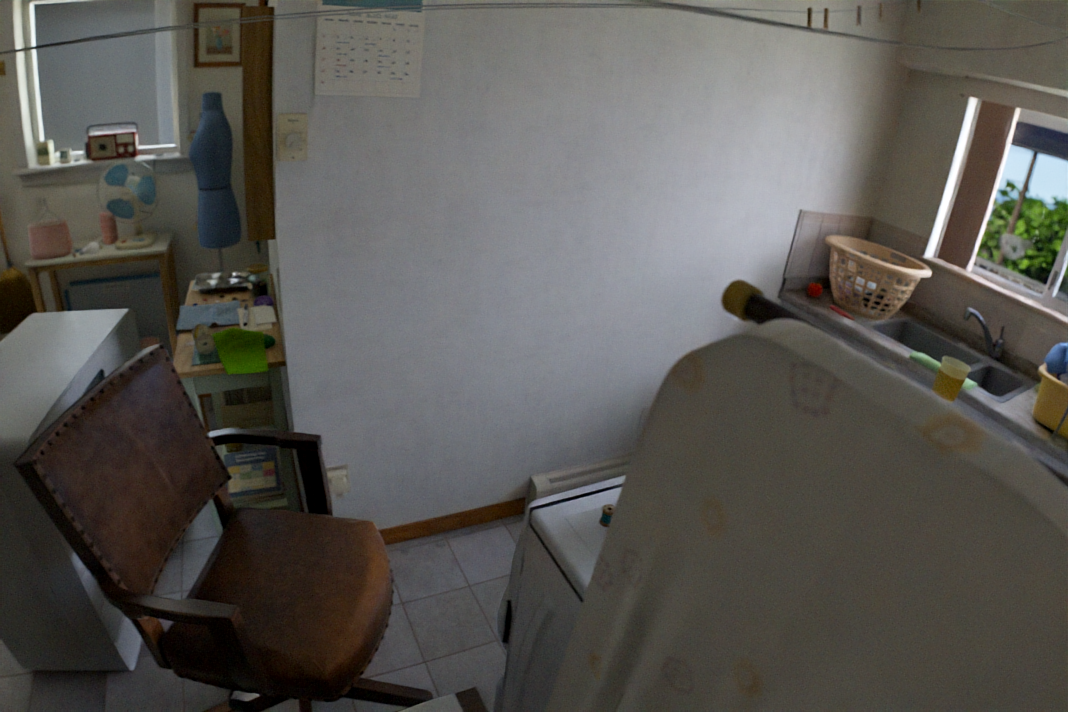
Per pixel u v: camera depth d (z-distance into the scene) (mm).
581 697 709
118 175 2241
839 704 355
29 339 1372
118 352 1540
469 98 1480
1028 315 1926
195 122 2491
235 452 2084
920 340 2303
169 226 2655
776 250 2330
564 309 1961
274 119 1297
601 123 1694
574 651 709
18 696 1201
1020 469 266
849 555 361
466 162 1565
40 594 1147
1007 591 259
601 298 2012
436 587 1928
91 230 2457
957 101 2056
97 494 913
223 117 2300
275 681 1002
